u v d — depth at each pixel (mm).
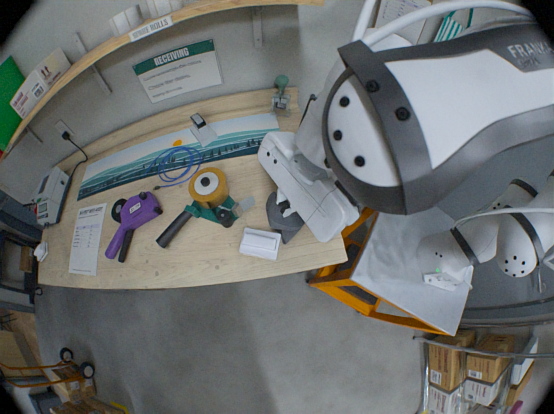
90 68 302
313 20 397
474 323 750
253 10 343
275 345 1139
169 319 1186
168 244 495
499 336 459
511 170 494
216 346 1128
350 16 374
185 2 271
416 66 56
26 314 884
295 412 923
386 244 501
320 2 217
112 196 558
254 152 602
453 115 52
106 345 1032
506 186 550
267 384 1023
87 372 784
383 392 938
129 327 1130
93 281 440
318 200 270
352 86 79
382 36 67
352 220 248
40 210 443
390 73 62
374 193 95
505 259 162
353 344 1122
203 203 495
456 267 353
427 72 53
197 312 1218
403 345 1082
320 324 1190
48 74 154
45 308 1030
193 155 605
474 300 798
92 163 628
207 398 955
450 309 412
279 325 1193
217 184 499
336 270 1063
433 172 68
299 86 654
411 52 57
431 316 412
